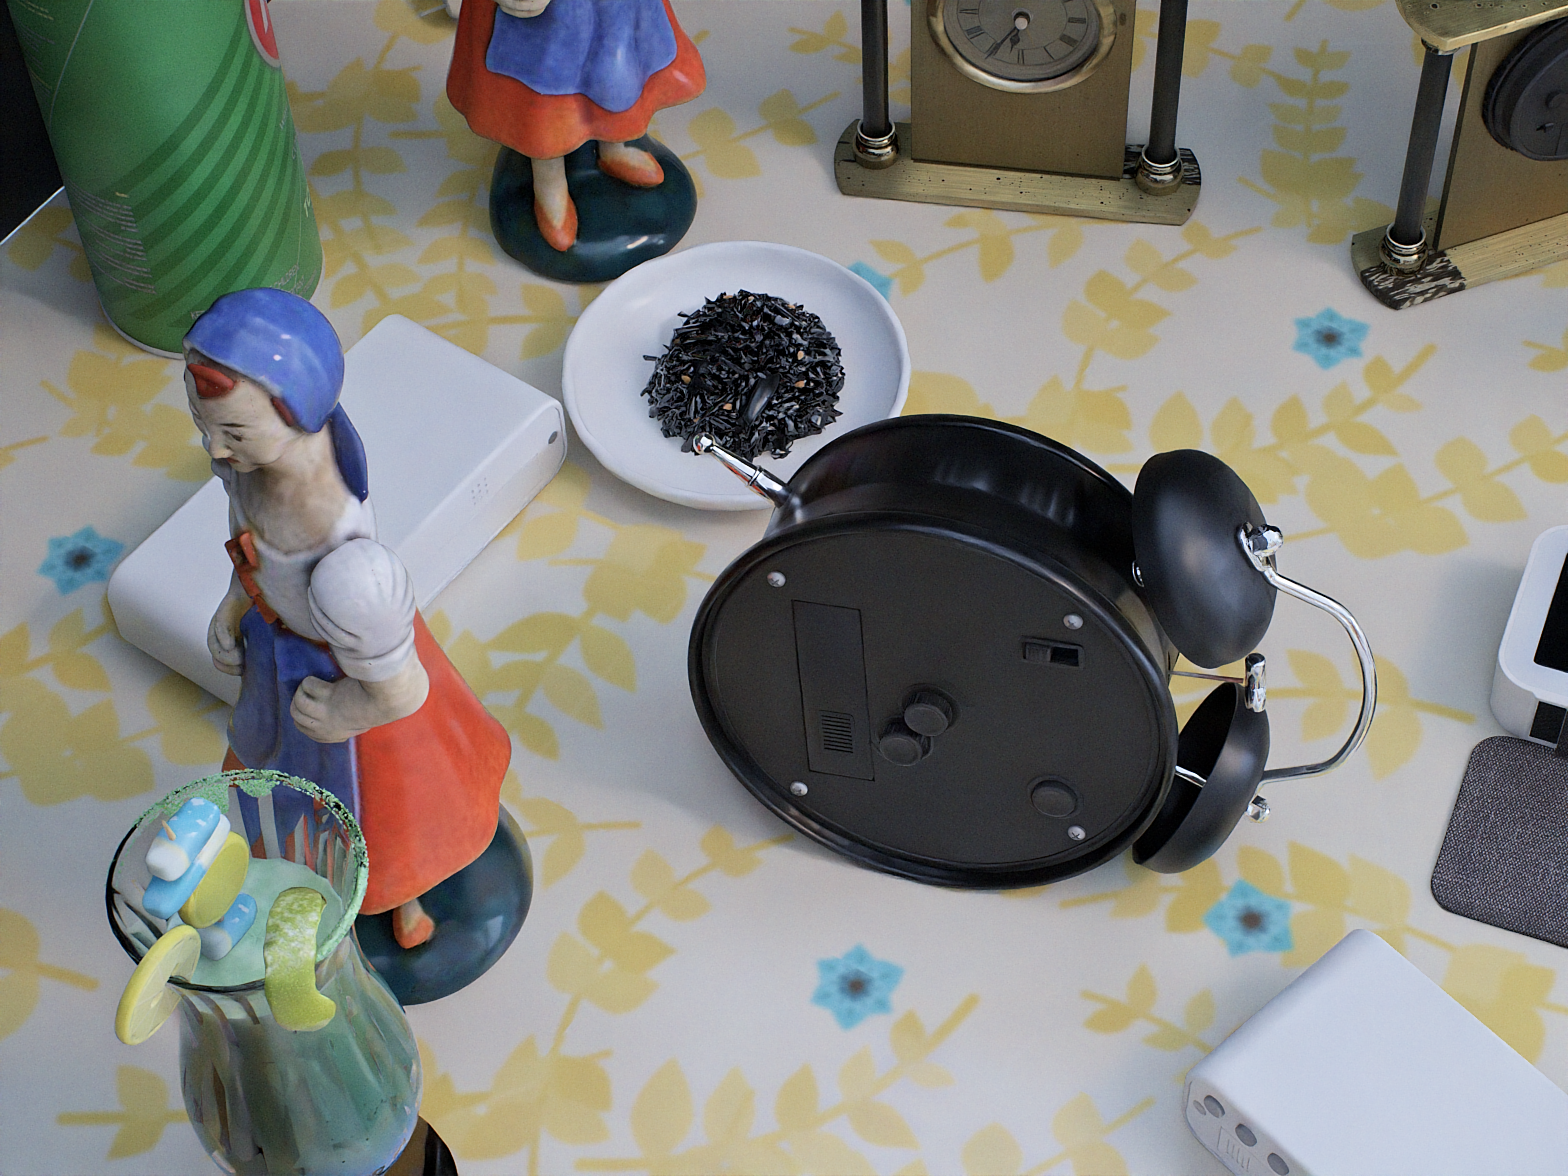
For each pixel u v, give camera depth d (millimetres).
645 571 822
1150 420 852
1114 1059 730
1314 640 804
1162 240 894
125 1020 573
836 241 896
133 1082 731
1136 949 748
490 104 836
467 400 819
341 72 944
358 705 643
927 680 715
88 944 754
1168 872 742
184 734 792
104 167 812
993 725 719
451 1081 729
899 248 894
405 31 954
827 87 936
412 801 681
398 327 836
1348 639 804
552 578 821
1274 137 919
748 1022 738
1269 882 759
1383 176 908
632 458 838
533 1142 719
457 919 738
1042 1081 726
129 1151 719
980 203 901
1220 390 858
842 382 849
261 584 635
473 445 810
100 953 753
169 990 586
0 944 755
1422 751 782
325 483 623
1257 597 693
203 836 582
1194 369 863
